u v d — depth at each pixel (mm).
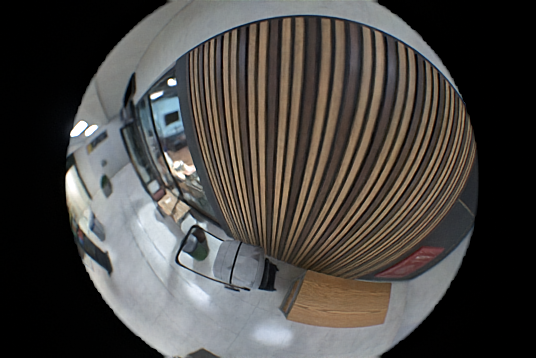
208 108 640
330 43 243
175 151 4914
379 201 528
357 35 164
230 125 656
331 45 258
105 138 2200
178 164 2370
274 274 1306
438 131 171
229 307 1111
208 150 867
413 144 301
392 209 508
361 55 232
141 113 3061
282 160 656
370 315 395
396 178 428
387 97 273
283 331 839
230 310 1073
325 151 530
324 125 487
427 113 181
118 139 3206
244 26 282
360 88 313
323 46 263
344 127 433
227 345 534
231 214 1334
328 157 563
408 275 778
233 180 938
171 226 2070
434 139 206
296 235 1033
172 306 824
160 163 4162
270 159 684
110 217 1582
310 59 321
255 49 356
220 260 891
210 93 584
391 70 192
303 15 185
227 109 600
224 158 845
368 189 527
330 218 751
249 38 318
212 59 428
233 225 1544
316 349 473
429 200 337
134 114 1311
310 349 496
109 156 2807
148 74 633
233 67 438
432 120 175
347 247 861
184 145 5143
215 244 1943
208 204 2055
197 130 791
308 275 858
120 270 725
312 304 641
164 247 1660
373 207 564
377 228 624
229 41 347
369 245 742
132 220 1873
